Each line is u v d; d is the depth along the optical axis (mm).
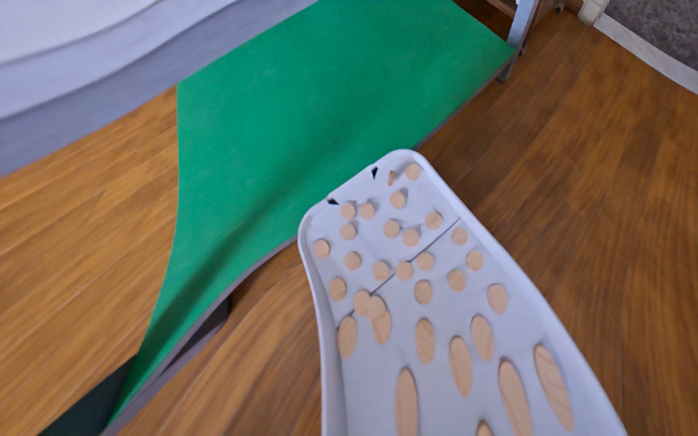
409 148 639
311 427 429
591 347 455
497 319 227
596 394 186
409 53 869
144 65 145
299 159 631
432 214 322
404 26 961
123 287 583
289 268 576
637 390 437
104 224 681
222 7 165
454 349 215
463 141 847
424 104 729
